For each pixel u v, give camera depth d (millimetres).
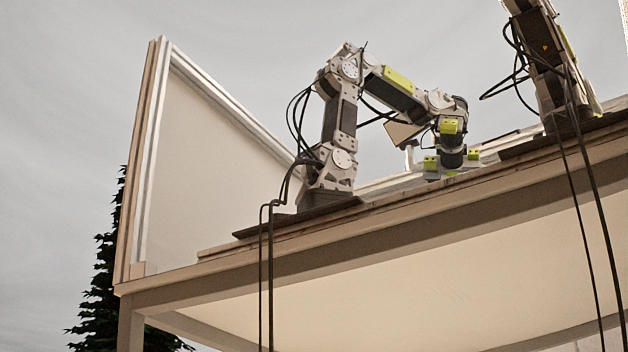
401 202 850
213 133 1538
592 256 988
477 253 934
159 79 1339
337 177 1030
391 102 1312
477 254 938
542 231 876
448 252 924
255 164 1686
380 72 1260
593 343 2046
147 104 1275
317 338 1321
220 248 985
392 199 854
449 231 781
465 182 809
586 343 2064
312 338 1319
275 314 1159
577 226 870
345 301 1103
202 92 1521
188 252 1302
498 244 908
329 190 1002
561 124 817
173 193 1318
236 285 929
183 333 1150
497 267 994
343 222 881
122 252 1097
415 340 1379
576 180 712
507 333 1397
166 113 1380
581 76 1032
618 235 916
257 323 1210
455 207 793
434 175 1437
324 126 1165
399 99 1301
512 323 1319
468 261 962
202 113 1519
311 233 887
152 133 1257
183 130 1423
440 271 993
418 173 1921
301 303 1105
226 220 1474
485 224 761
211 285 956
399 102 1308
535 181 741
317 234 880
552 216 833
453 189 809
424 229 802
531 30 958
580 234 897
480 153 1832
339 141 1075
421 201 814
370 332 1295
